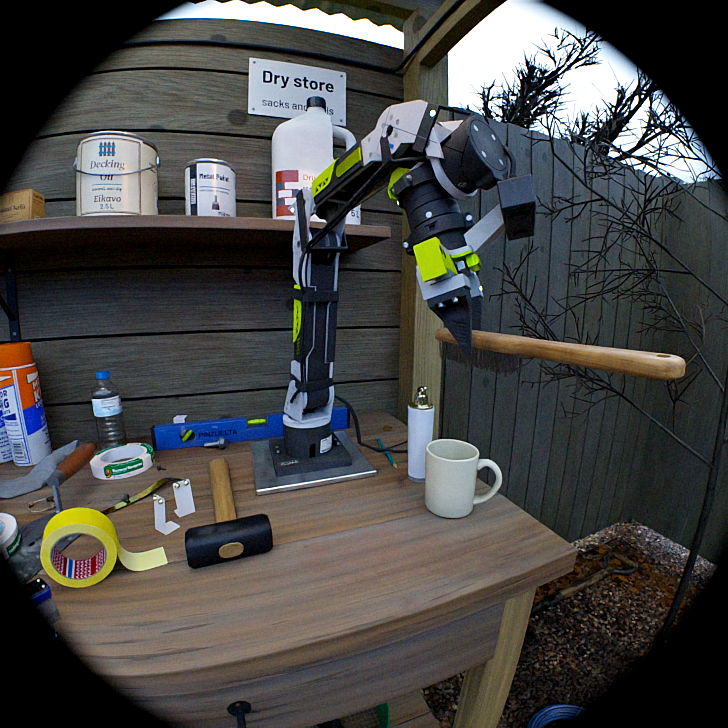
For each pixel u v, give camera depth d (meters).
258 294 0.854
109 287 0.737
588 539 1.713
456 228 0.354
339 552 0.444
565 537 1.615
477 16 0.602
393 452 0.743
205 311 0.820
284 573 0.405
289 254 0.862
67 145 0.645
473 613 0.386
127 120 0.680
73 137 0.646
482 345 0.341
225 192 0.648
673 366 0.187
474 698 0.496
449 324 0.343
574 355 0.250
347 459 0.657
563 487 1.521
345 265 0.915
